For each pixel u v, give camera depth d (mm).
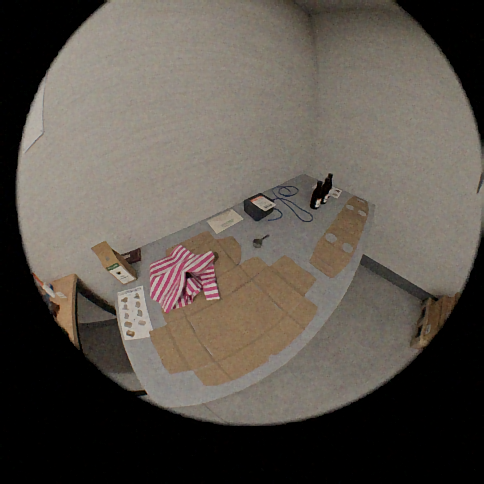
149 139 387
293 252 492
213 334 223
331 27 430
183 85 378
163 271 368
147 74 268
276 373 296
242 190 785
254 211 649
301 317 263
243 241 557
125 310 198
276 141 812
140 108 316
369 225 551
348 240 497
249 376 105
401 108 413
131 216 422
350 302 704
